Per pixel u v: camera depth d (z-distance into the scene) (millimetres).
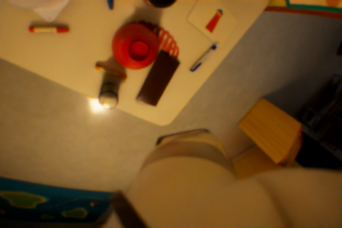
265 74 1346
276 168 1890
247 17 376
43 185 1117
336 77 2346
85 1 230
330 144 6413
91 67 313
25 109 710
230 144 1926
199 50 392
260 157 2100
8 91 612
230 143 1908
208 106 1304
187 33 351
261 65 1248
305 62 1518
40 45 239
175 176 62
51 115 807
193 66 410
